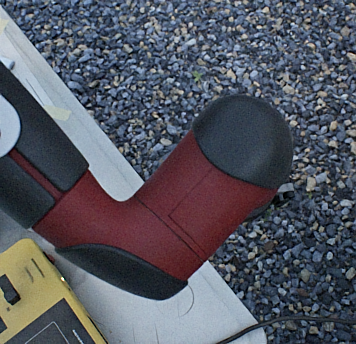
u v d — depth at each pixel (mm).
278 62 1968
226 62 1996
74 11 2192
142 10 2149
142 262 427
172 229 432
